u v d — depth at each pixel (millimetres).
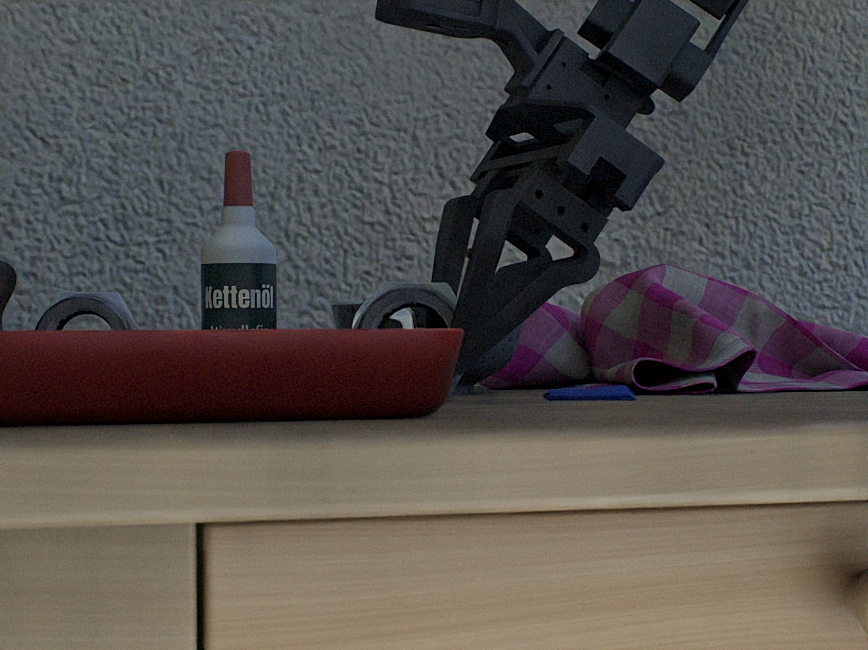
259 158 1216
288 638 627
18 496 557
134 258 1193
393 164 1240
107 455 564
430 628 640
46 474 559
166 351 643
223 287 965
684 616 666
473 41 1256
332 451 583
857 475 633
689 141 1299
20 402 631
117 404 641
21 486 557
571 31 1276
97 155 1187
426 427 607
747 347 975
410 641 638
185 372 647
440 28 881
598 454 607
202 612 623
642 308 1053
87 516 563
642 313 1054
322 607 630
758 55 1314
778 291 1316
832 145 1329
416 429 595
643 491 611
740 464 621
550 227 853
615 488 609
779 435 625
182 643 617
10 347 627
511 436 600
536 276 860
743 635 672
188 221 1203
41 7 1179
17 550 603
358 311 960
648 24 870
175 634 616
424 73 1247
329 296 1228
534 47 891
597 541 657
